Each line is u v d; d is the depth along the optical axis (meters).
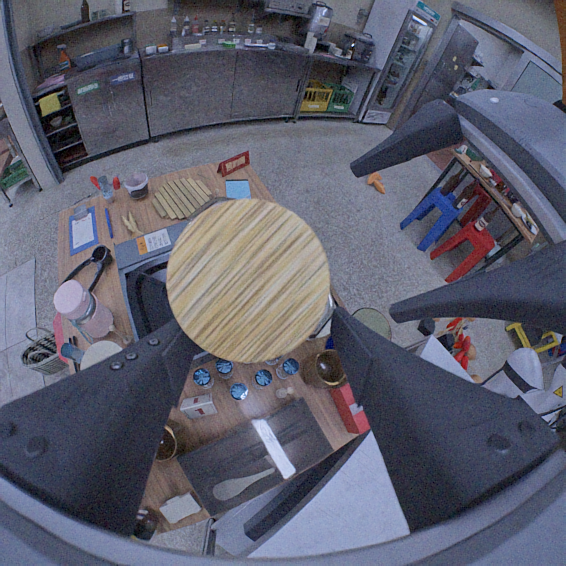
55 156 1.409
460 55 1.942
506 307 0.066
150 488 0.355
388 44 1.870
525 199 0.079
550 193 0.062
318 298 0.069
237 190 0.757
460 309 0.080
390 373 0.053
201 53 1.365
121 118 1.504
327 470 0.841
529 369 0.411
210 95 1.758
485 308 0.073
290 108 2.292
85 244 0.567
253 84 1.858
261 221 0.067
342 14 1.753
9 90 0.614
